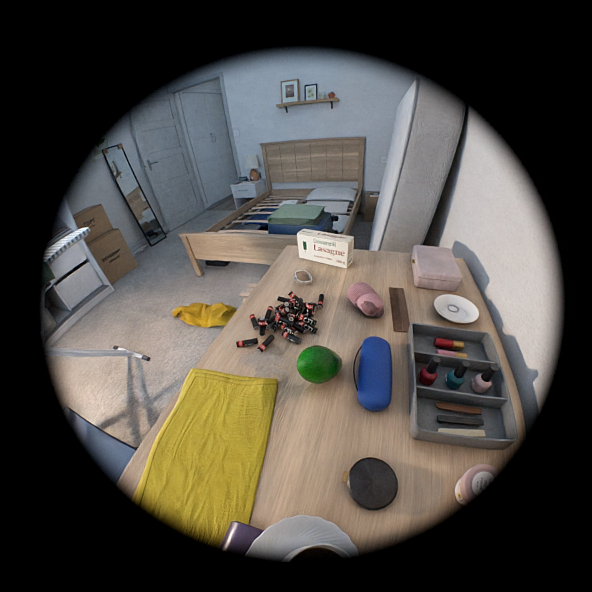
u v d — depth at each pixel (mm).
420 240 1097
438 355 421
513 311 459
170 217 3381
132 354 1464
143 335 1656
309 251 794
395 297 613
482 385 368
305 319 529
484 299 607
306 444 353
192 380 459
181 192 3510
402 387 415
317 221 1753
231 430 376
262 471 326
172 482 311
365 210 2951
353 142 2722
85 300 1968
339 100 2474
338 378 443
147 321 1781
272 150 3056
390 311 577
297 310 567
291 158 3063
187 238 2001
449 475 292
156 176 3007
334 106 2548
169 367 1408
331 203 2770
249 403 411
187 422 389
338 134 2751
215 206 4315
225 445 356
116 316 1868
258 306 635
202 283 2155
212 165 4212
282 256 856
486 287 602
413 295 619
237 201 3447
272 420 388
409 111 858
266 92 2617
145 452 349
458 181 890
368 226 2908
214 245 1964
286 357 492
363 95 2380
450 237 964
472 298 589
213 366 488
